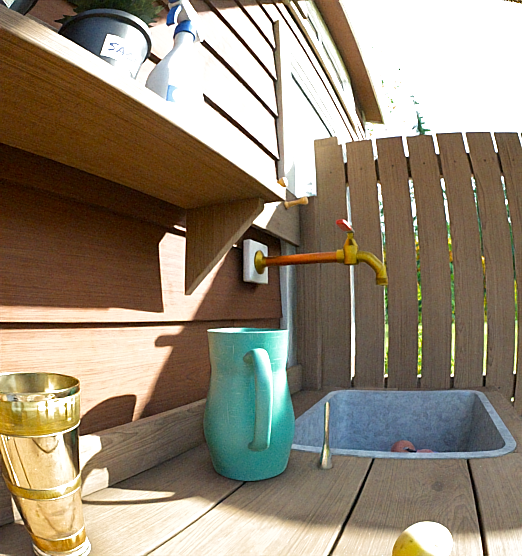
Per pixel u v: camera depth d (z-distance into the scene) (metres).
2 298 0.294
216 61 0.702
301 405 0.782
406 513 0.290
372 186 1.036
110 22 0.227
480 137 0.885
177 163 0.368
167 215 0.554
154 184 0.427
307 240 0.983
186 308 0.595
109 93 0.220
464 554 0.197
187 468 0.430
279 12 1.124
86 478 0.319
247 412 0.396
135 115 0.258
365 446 0.852
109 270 0.445
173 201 0.503
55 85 0.193
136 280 0.492
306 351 0.965
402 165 0.996
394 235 1.002
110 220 0.452
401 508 0.302
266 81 0.959
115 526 0.265
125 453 0.380
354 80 2.518
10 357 0.303
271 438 0.396
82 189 0.395
